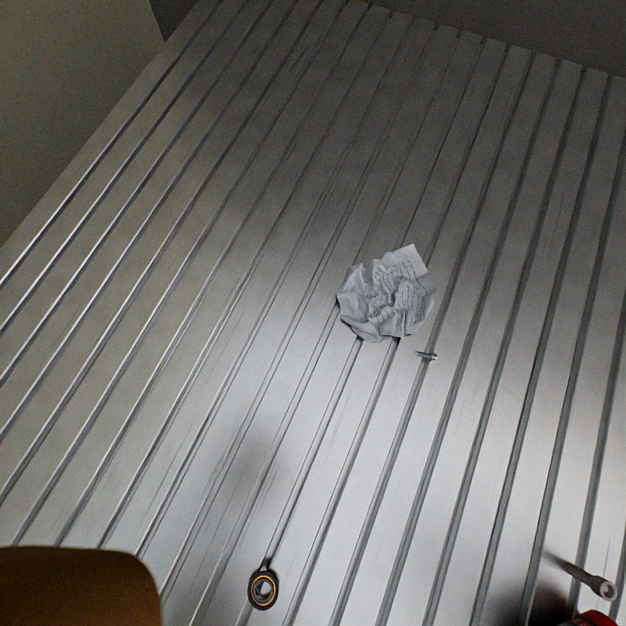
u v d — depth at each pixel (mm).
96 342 408
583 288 423
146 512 352
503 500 359
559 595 327
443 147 492
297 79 537
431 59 544
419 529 345
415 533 344
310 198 467
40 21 725
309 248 444
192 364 399
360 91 526
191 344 406
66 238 452
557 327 408
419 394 386
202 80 536
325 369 396
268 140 499
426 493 355
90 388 392
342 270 434
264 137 510
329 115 512
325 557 338
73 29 793
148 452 371
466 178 475
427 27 566
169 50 556
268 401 385
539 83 526
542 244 442
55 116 832
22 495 359
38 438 378
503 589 329
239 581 333
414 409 381
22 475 365
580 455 365
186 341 408
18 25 690
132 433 376
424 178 490
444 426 379
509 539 342
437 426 375
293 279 431
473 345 402
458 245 443
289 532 345
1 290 430
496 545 342
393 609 325
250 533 346
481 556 338
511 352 399
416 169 480
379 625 331
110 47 894
